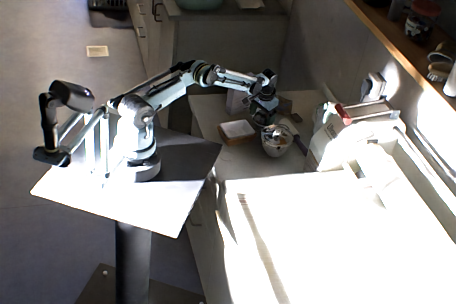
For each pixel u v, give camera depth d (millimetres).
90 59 3939
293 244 1614
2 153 3080
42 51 3937
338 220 1714
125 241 1904
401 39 1602
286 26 2840
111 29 4310
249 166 2019
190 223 2593
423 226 1572
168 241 2751
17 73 3689
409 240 1600
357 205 1770
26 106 3430
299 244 1617
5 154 3077
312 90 2476
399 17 1683
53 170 1706
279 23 2818
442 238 1537
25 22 4219
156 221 1601
